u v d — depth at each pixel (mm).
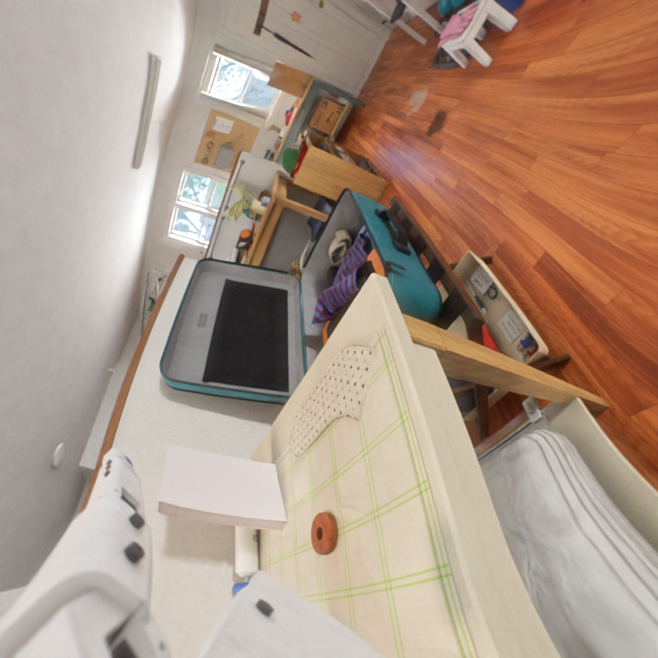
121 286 4337
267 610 57
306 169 2108
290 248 2900
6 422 1942
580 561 359
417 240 812
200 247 5308
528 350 832
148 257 5311
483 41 1491
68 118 1709
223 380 780
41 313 2087
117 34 1928
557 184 916
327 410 407
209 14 3065
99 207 2626
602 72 862
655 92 732
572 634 351
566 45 1007
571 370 761
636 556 358
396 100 2515
